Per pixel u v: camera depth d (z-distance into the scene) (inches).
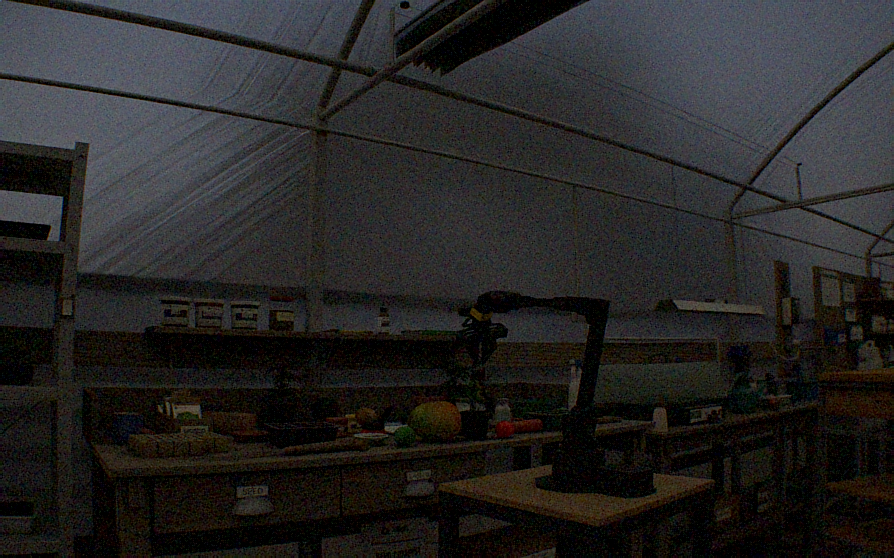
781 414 109.16
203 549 79.40
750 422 105.04
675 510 51.70
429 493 64.93
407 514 97.13
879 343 216.27
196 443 57.63
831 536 94.22
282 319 84.30
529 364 114.22
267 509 55.53
